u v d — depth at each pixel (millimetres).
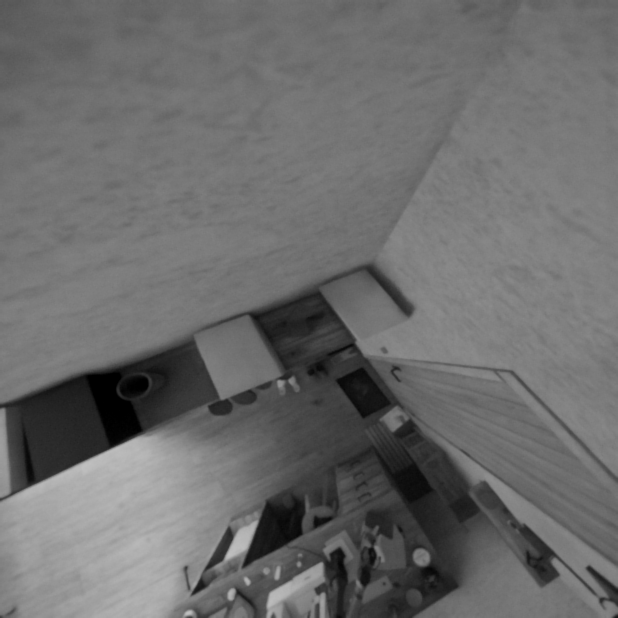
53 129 162
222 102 188
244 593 1296
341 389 2389
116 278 341
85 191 210
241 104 194
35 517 2001
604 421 397
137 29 136
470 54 234
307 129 240
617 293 276
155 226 279
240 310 725
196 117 190
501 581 1250
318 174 307
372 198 417
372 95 233
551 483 682
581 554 790
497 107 269
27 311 331
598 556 673
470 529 1587
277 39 165
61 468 584
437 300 621
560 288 329
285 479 2094
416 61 219
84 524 1980
